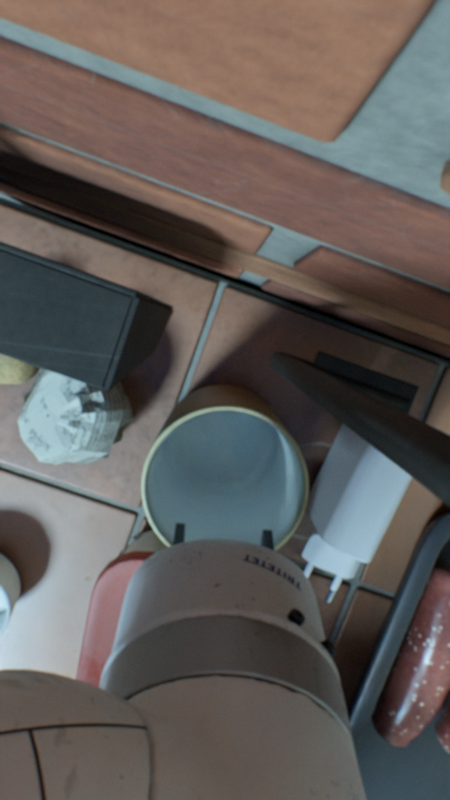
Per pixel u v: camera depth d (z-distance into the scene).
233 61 0.059
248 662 0.150
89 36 0.066
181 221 0.192
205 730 0.131
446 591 0.352
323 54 0.052
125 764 0.105
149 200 0.172
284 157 0.090
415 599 0.331
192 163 0.112
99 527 0.378
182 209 0.167
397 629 0.333
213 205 0.157
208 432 0.365
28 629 0.386
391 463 0.300
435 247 0.109
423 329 0.256
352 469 0.312
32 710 0.108
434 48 0.051
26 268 0.158
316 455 0.376
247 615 0.166
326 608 0.389
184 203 0.158
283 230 0.158
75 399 0.307
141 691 0.149
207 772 0.117
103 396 0.315
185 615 0.166
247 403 0.280
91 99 0.094
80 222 0.383
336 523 0.307
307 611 0.198
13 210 0.351
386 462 0.300
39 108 0.112
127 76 0.084
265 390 0.369
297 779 0.126
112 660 0.170
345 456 0.332
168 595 0.192
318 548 0.321
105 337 0.161
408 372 0.370
